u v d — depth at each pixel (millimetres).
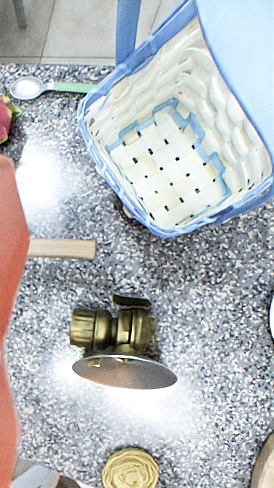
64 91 361
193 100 280
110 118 301
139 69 249
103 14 924
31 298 447
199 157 315
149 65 250
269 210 312
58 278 428
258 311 343
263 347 349
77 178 387
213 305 363
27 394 479
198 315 373
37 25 996
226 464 394
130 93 274
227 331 363
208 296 363
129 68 244
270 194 163
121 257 393
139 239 379
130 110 297
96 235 397
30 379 472
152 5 880
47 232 419
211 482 406
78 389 450
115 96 271
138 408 426
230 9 144
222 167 295
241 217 326
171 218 355
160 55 247
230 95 245
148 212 357
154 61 249
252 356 356
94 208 390
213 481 405
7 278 84
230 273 346
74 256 356
